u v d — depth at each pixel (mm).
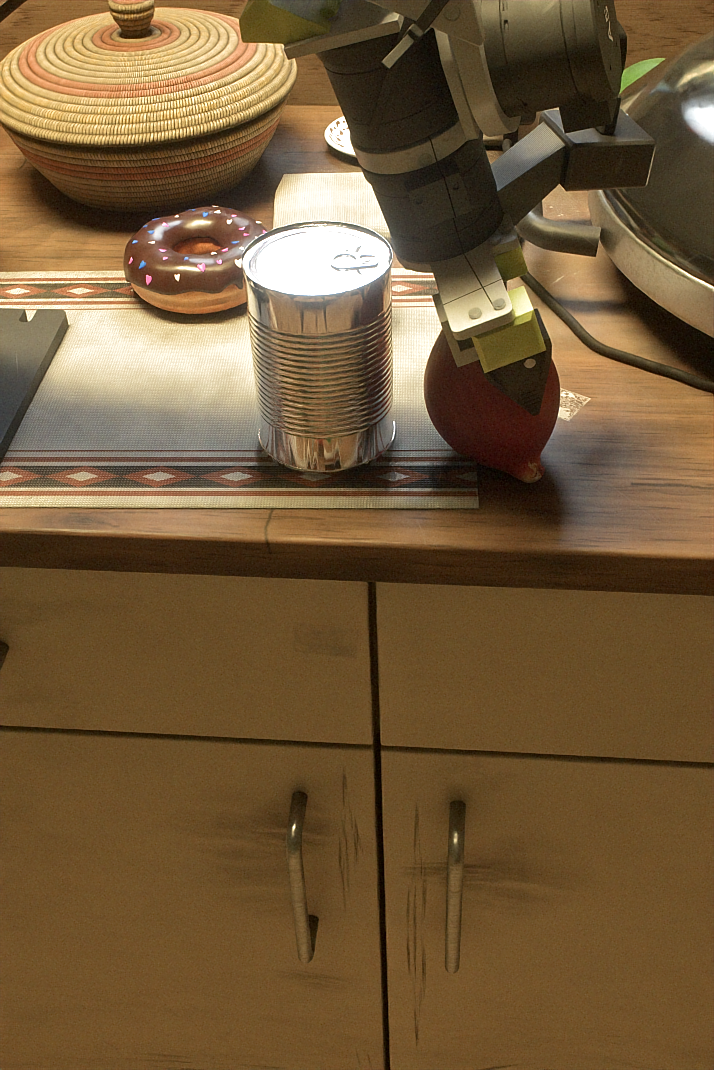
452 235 576
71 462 697
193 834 845
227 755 787
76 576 696
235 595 694
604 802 782
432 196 551
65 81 865
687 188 703
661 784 766
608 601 672
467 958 914
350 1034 1002
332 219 869
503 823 806
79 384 754
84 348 784
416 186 549
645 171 586
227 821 832
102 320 808
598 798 780
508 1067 1013
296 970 946
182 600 701
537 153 584
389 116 535
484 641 700
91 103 850
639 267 730
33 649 739
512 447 651
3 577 702
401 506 659
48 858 879
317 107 1054
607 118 527
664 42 1033
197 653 728
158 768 802
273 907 893
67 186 906
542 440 658
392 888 864
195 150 864
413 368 756
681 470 676
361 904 881
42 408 737
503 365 562
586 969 908
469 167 561
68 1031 1043
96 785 819
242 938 924
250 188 945
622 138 577
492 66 510
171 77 864
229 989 974
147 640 725
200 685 746
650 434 700
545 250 860
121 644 729
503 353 557
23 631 729
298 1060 1039
